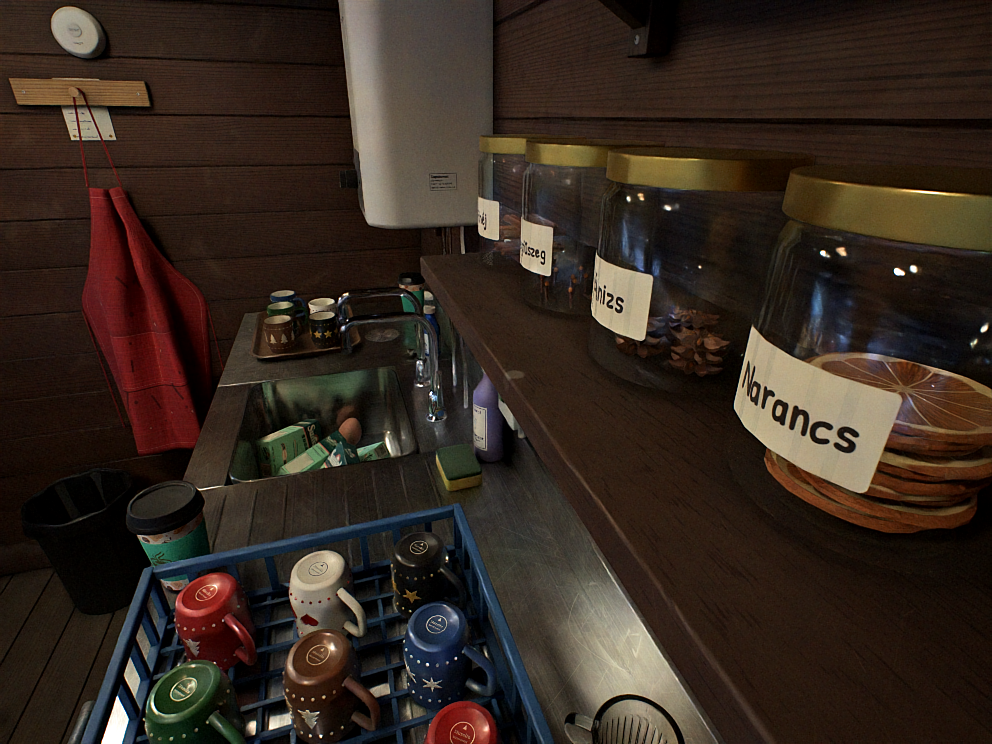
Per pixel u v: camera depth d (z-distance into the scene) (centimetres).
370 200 92.5
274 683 60.8
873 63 28.0
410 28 80.9
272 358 139.4
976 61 23.6
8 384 162.4
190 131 149.4
